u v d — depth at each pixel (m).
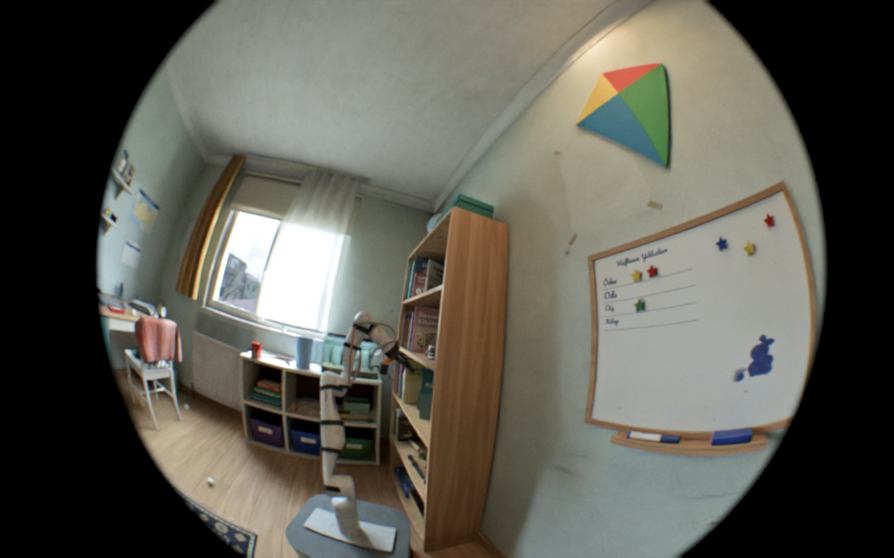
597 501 0.282
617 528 0.166
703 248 0.282
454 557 0.369
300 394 1.359
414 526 0.552
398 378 1.300
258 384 1.048
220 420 0.733
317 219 1.672
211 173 1.215
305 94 0.966
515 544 0.364
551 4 0.446
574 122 0.718
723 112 0.166
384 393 1.730
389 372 1.808
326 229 1.694
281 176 1.642
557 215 0.760
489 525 0.529
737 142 0.158
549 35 0.634
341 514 0.326
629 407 0.356
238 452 0.564
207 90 0.464
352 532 0.298
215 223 1.238
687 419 0.212
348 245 1.914
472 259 0.890
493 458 0.714
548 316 0.707
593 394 0.458
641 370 0.366
